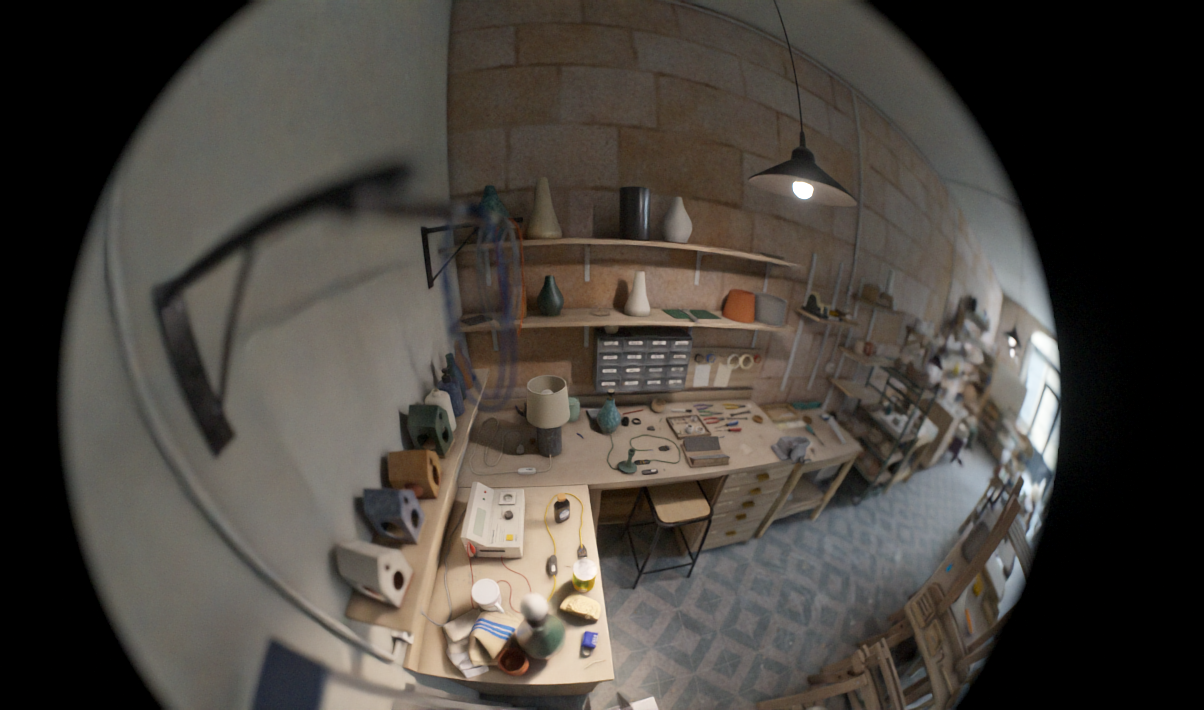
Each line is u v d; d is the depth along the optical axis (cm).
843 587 126.1
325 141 34.8
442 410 83.4
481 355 164.3
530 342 161.6
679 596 155.4
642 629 140.0
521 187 119.4
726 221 127.4
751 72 75.4
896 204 98.3
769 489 144.9
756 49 64.0
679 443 149.1
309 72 19.7
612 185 120.0
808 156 45.2
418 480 68.3
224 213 18.6
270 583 26.8
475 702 60.6
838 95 65.2
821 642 100.1
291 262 36.3
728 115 94.7
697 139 104.9
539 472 135.4
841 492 200.7
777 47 58.1
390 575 45.0
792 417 174.7
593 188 120.9
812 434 161.1
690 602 150.6
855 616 103.1
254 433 30.2
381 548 48.1
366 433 63.9
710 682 103.9
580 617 78.5
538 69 85.9
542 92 93.4
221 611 15.1
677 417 166.8
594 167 115.2
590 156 112.2
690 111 96.3
